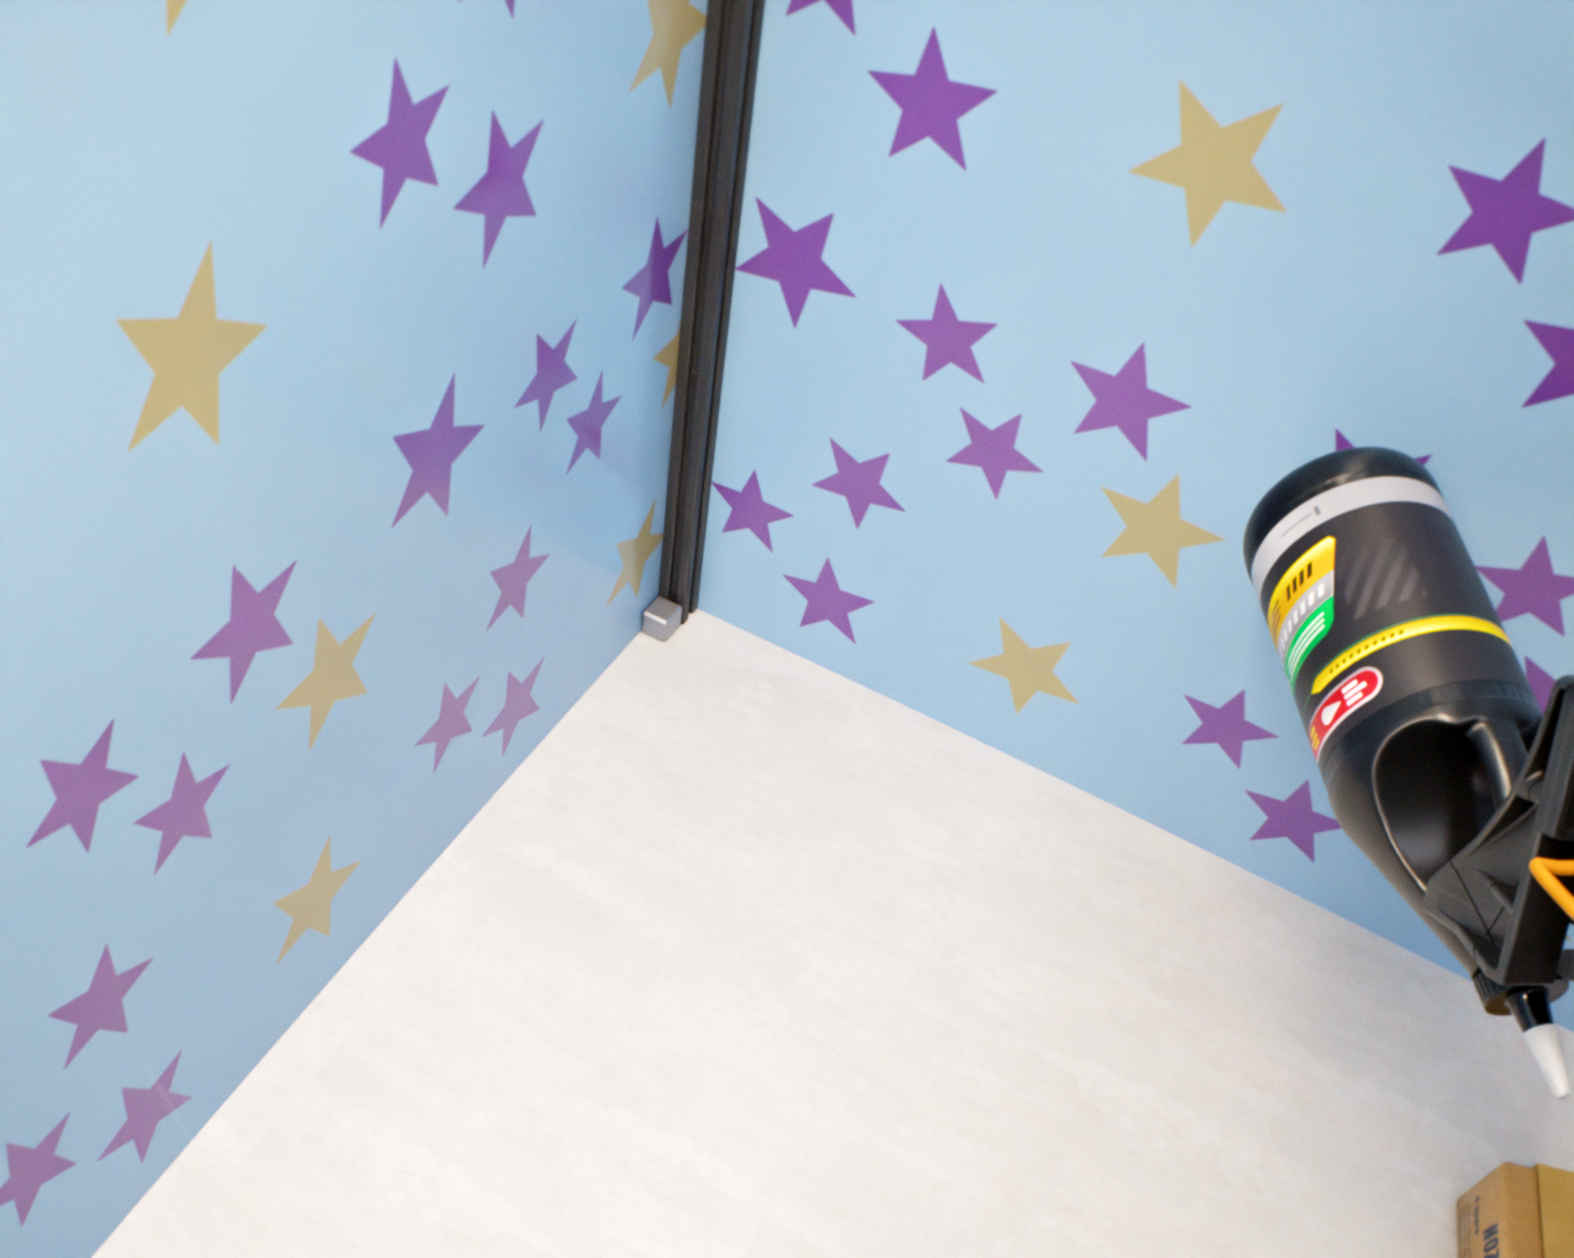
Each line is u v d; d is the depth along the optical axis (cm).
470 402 60.5
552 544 74.2
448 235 53.3
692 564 88.1
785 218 69.2
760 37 62.8
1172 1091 76.5
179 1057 65.2
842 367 74.0
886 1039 76.7
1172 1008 79.4
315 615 58.1
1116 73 56.7
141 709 51.0
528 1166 71.0
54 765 48.2
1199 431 66.5
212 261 43.3
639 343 71.7
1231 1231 72.4
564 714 86.8
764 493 83.0
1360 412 61.9
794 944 79.5
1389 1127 76.5
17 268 37.1
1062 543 75.1
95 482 43.6
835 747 87.5
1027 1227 71.5
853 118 63.7
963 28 58.4
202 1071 67.8
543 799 83.4
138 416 43.8
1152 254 61.5
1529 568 63.0
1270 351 62.0
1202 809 83.6
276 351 48.0
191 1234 67.5
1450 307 56.7
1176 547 71.8
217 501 49.2
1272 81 54.0
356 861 71.8
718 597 91.2
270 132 42.7
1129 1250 71.3
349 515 56.8
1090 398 68.2
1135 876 84.2
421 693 69.5
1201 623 74.3
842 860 82.9
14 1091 54.9
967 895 82.4
